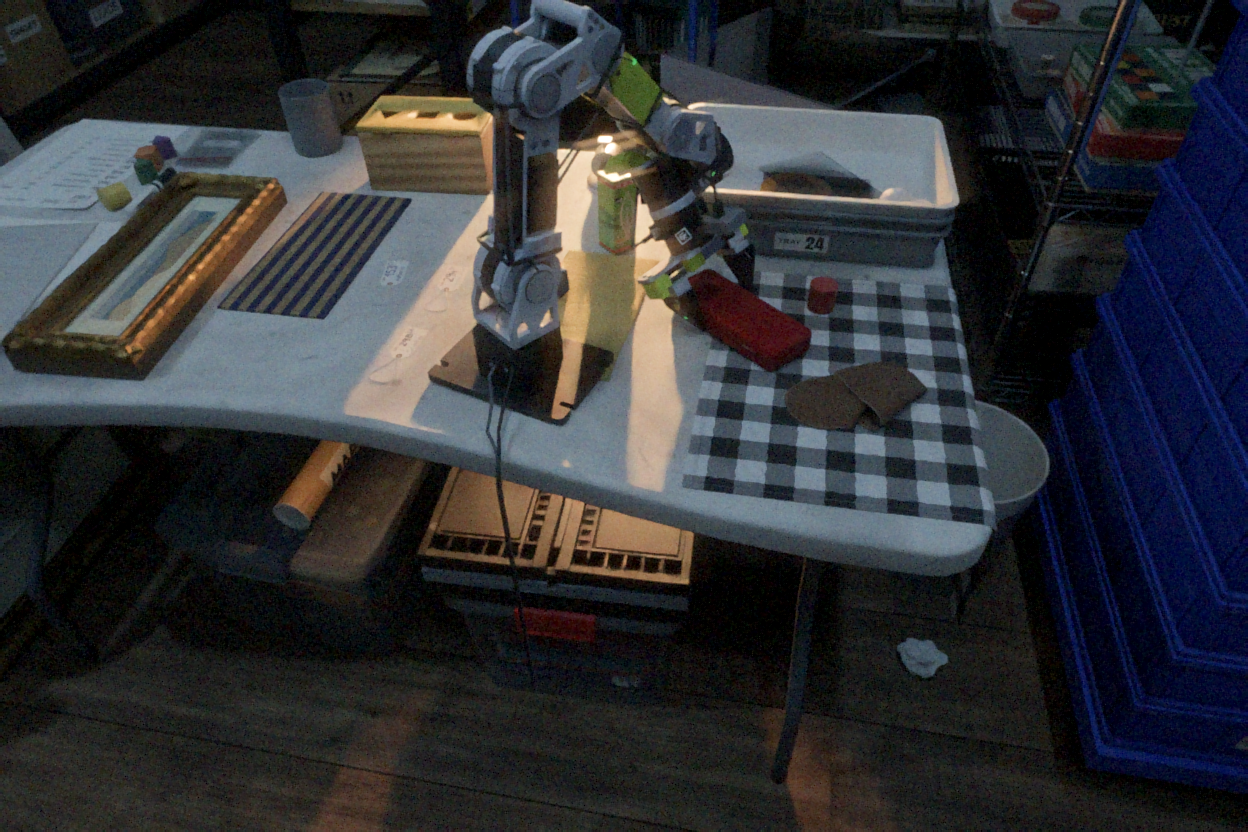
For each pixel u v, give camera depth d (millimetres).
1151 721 1168
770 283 1093
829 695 1460
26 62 3179
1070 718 1420
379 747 1409
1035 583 1622
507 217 798
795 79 1898
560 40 800
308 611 1609
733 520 812
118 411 962
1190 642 1045
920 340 1000
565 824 1311
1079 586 1379
